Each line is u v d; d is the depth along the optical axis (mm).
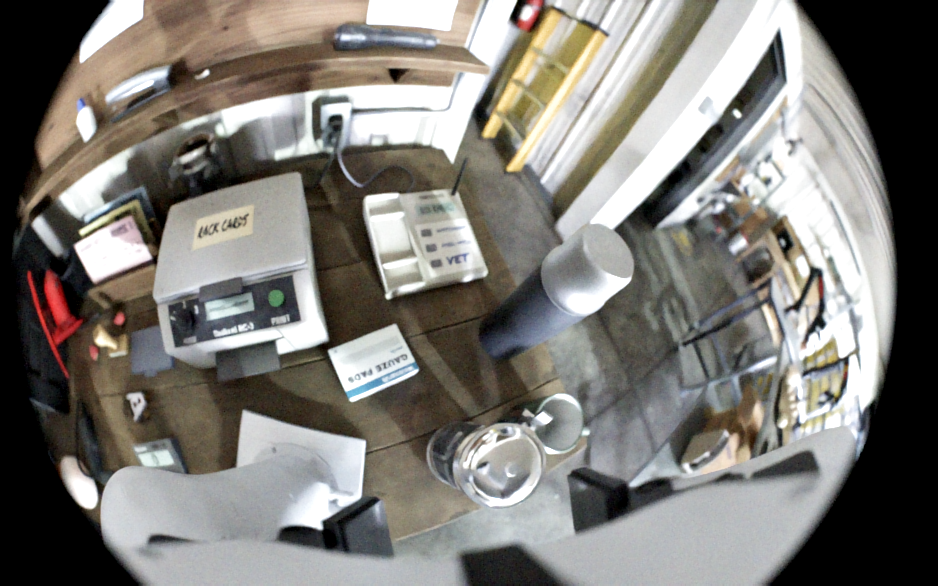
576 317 276
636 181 1285
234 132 400
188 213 255
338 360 333
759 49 354
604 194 1353
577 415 332
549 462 366
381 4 296
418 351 408
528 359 446
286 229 288
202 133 297
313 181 508
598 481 62
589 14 1005
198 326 226
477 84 538
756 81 1463
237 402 291
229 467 238
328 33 312
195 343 222
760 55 385
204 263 237
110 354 201
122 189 299
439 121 607
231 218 273
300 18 262
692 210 2326
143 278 266
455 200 514
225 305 244
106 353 204
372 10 301
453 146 697
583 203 1506
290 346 325
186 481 65
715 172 1529
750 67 483
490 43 443
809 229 1672
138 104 160
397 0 298
